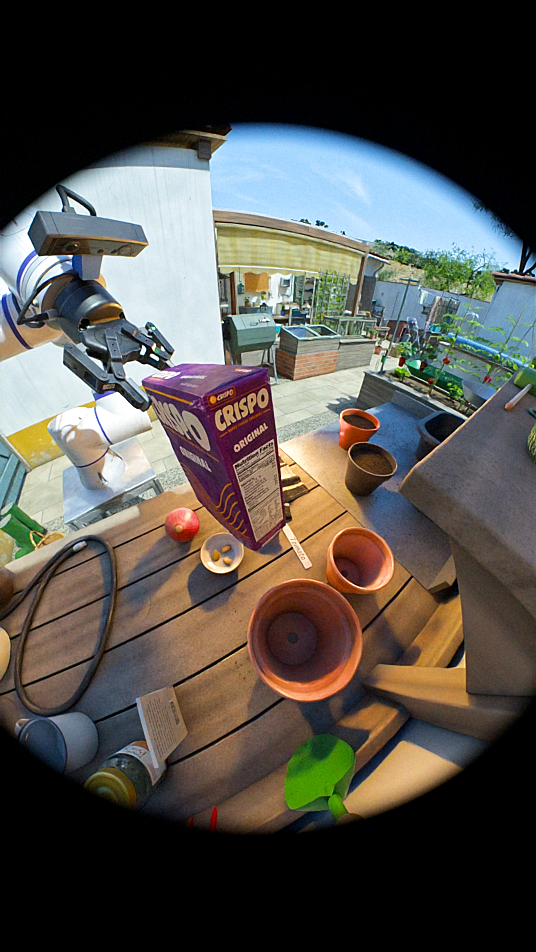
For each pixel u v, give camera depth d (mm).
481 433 113
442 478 84
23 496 1560
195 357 2164
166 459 1884
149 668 263
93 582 351
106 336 186
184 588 356
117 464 780
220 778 167
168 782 157
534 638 58
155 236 1230
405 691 160
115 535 426
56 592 329
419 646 250
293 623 313
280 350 3093
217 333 2109
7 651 229
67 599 323
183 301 1719
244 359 3294
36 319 147
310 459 593
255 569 384
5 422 1428
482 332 3415
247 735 208
